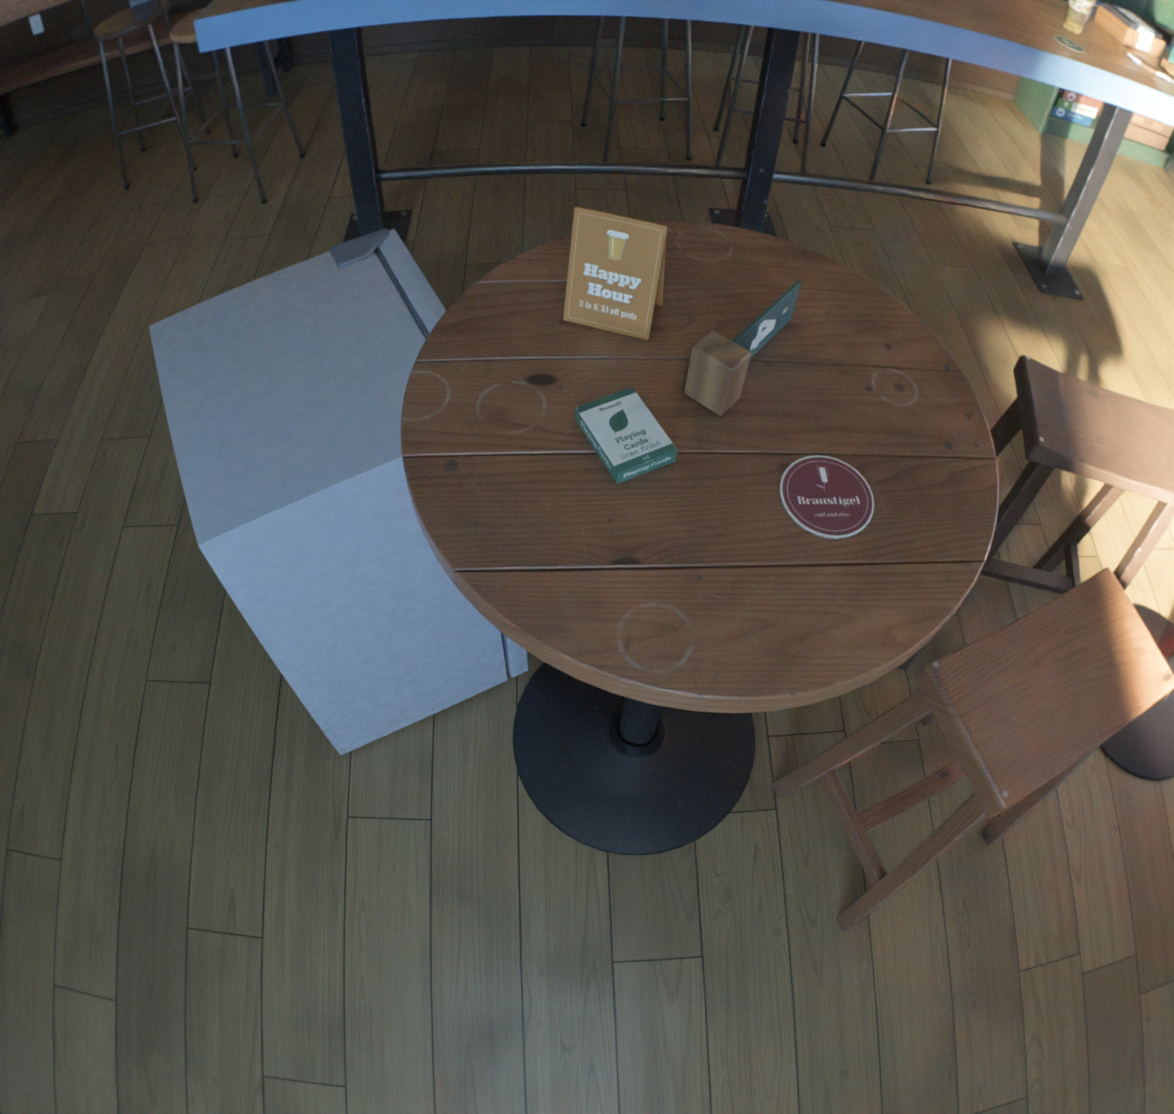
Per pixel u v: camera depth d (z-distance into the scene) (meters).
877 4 1.645
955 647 1.904
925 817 1.681
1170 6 2.819
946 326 2.511
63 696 1.742
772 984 1.493
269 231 2.663
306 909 1.539
